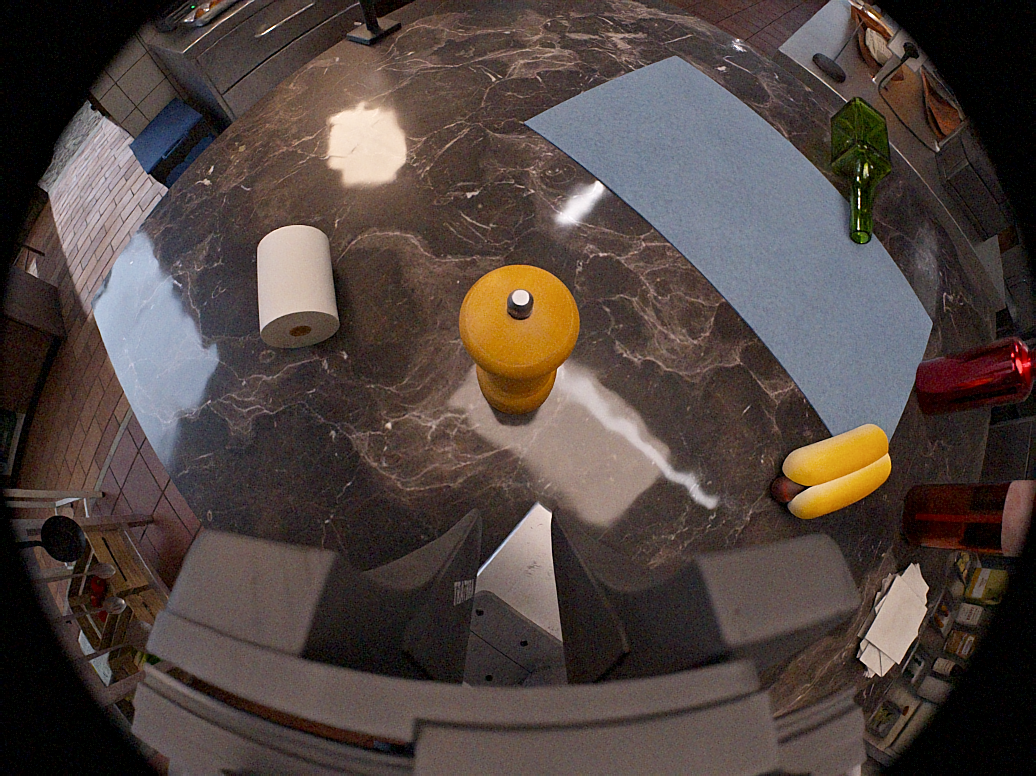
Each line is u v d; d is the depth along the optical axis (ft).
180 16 1.477
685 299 1.027
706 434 0.962
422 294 1.010
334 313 0.879
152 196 4.481
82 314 4.064
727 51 1.303
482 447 0.945
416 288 1.013
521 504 0.923
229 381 0.956
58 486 3.491
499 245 1.040
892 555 0.897
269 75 2.296
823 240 1.087
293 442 0.933
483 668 0.780
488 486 0.929
